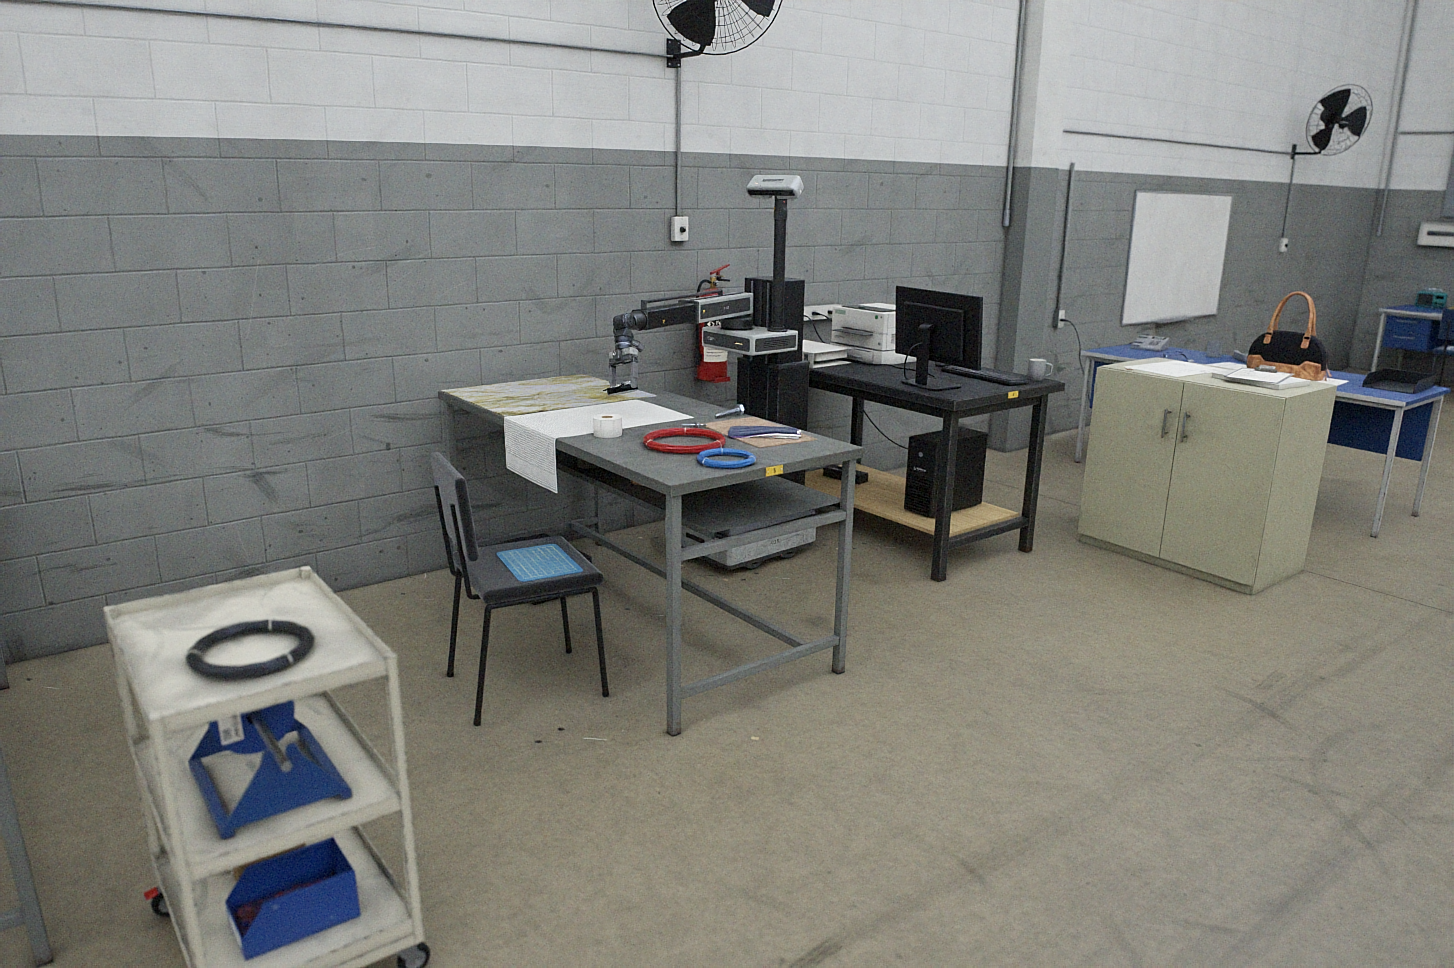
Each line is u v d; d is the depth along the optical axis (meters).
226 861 1.862
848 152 5.521
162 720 1.733
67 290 3.454
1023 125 6.273
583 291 4.720
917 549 4.946
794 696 3.494
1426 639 3.975
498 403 4.033
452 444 4.335
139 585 3.825
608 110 4.577
